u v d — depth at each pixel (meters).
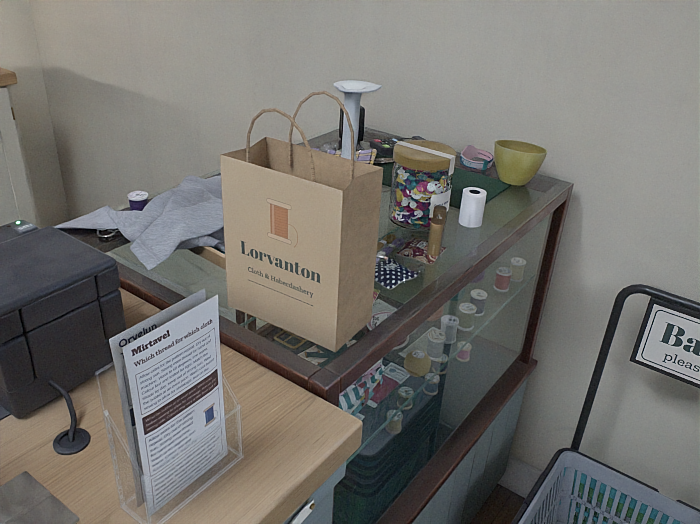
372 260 0.786
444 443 1.279
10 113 1.951
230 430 0.683
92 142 2.394
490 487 1.629
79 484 0.613
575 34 1.239
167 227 0.935
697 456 1.417
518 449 1.717
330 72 1.621
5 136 1.962
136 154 2.255
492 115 1.404
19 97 2.379
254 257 0.788
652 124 1.217
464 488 1.410
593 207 1.346
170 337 0.523
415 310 0.876
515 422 1.614
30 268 0.681
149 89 2.077
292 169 0.808
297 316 0.788
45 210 2.617
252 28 1.720
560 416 1.595
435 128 1.501
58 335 0.679
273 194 0.727
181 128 2.054
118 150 2.312
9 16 2.257
